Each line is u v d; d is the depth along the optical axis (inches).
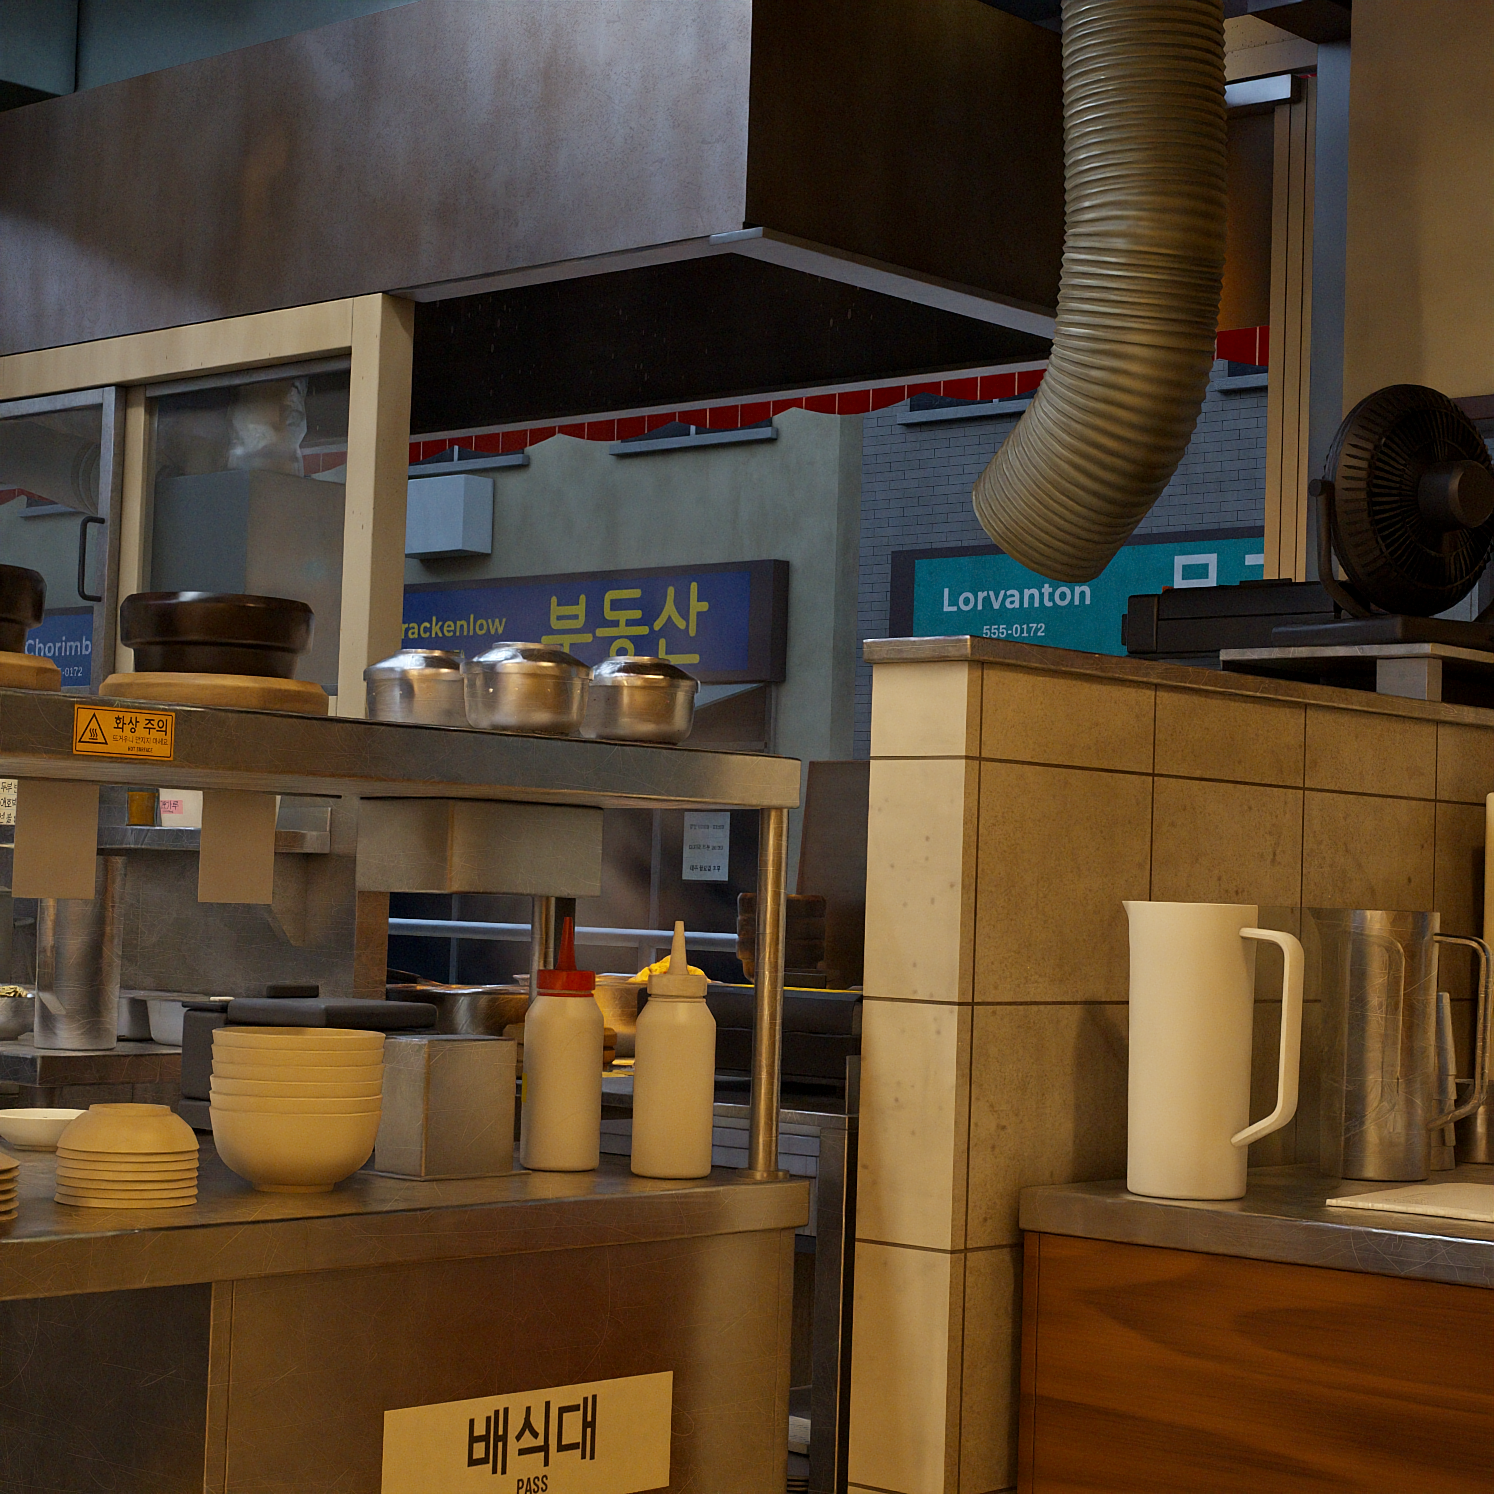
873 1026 96.78
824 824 193.24
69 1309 83.32
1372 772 113.74
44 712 75.37
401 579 162.69
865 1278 96.36
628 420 293.43
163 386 176.78
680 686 95.26
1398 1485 86.35
